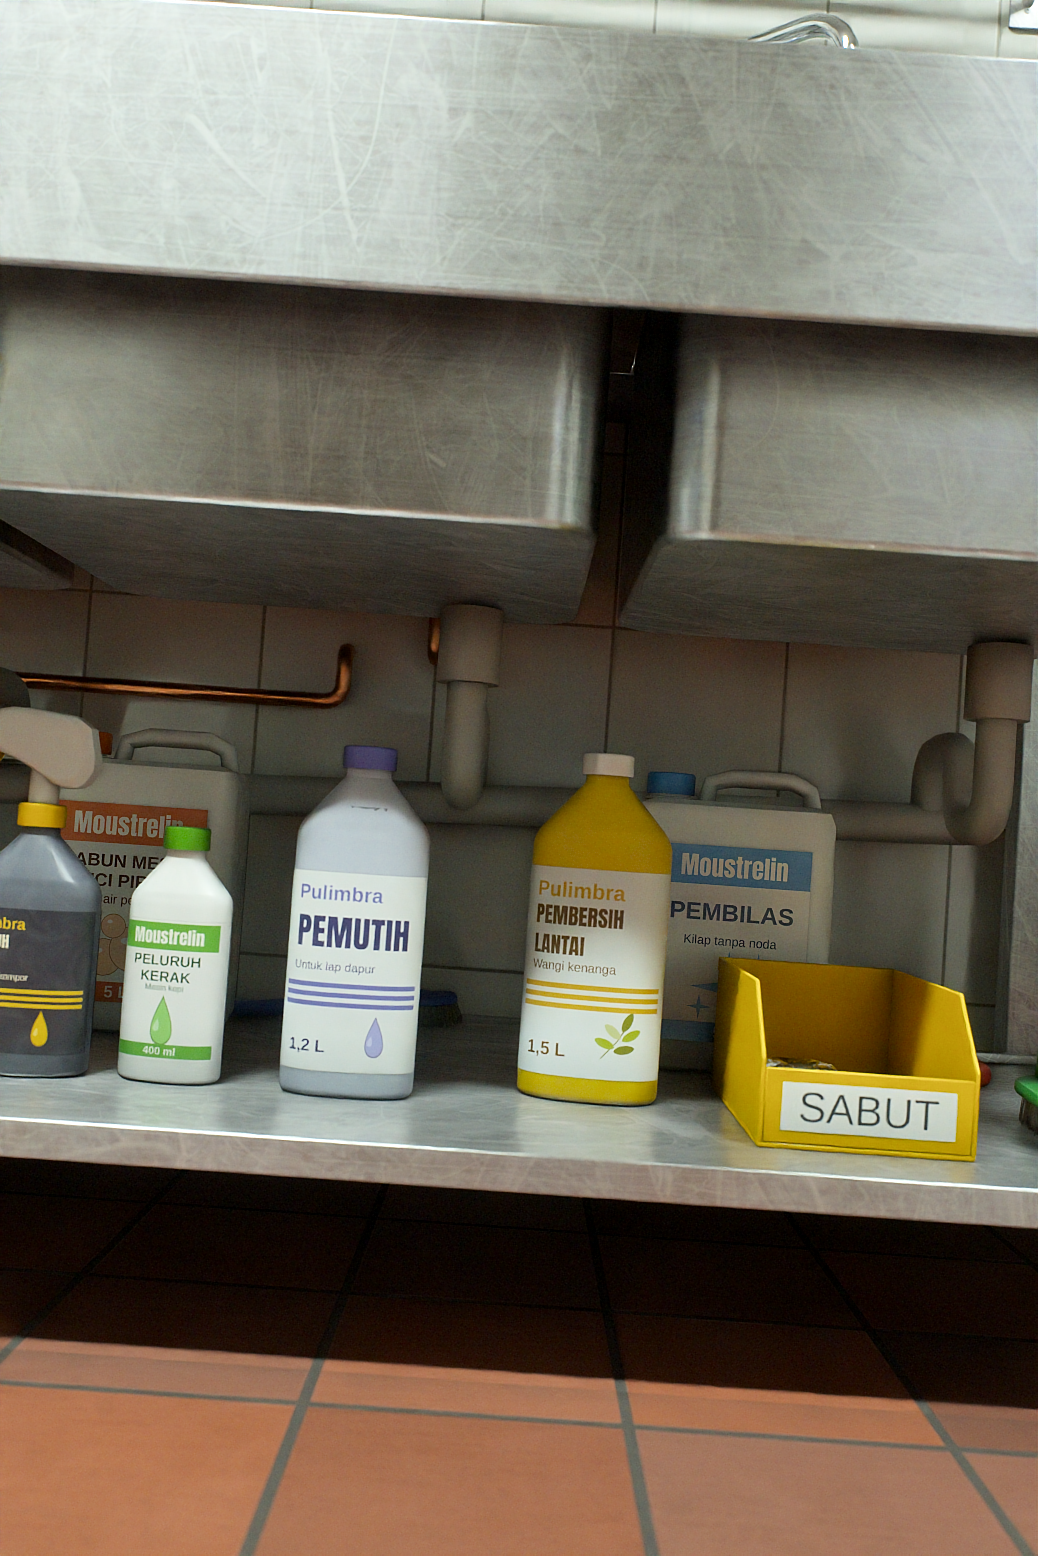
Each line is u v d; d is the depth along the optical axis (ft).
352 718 5.074
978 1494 2.536
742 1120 3.238
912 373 3.066
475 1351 3.059
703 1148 2.991
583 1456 2.578
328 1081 3.241
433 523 3.112
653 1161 2.836
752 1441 2.695
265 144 2.847
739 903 3.946
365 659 5.082
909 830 4.768
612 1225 4.134
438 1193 4.358
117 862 3.913
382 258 2.839
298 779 4.795
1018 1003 4.785
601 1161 2.825
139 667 5.079
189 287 3.069
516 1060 3.974
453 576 3.750
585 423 3.097
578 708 5.077
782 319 3.069
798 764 5.072
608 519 5.102
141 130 2.847
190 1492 2.338
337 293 3.069
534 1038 3.430
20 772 4.772
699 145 2.849
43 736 3.308
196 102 2.850
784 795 5.068
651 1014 3.413
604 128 2.850
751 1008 3.223
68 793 3.918
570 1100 3.394
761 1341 3.246
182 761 5.067
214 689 4.954
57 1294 3.231
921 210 2.845
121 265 2.839
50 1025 3.242
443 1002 4.445
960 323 2.838
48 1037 3.240
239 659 5.081
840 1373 3.081
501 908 5.051
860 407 3.063
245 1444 2.530
